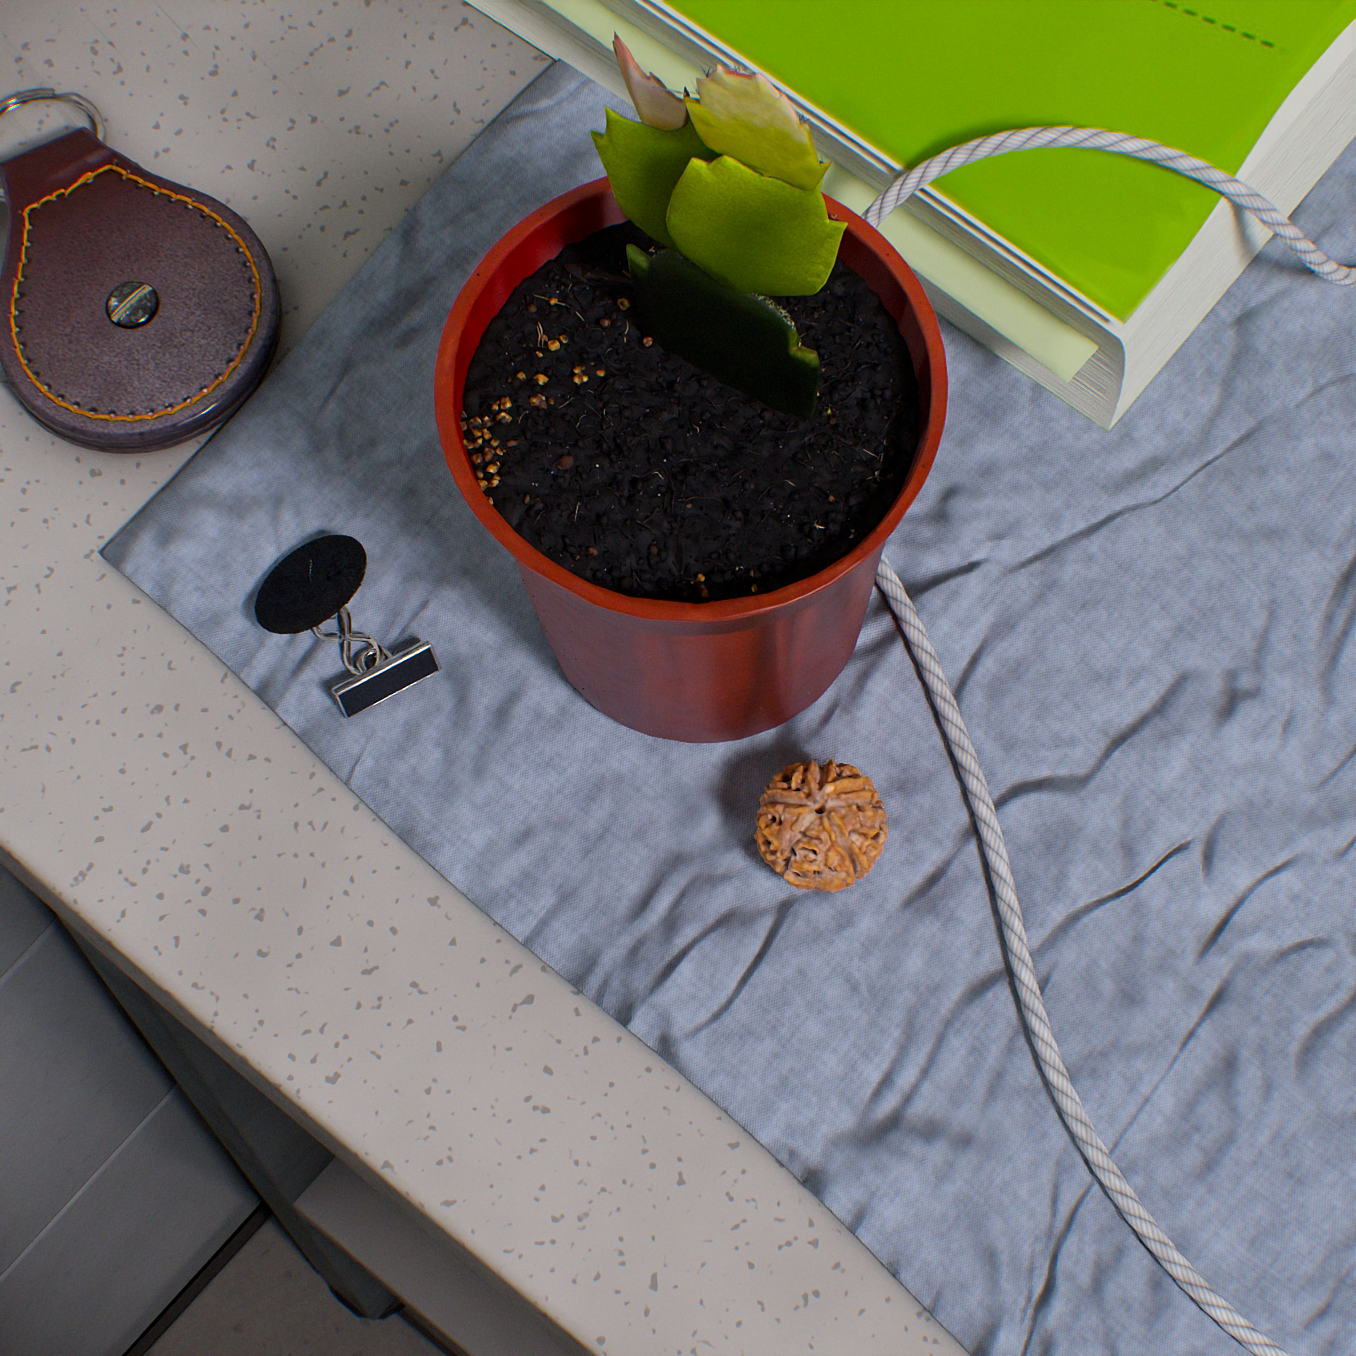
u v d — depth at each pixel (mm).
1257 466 492
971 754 471
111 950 478
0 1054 966
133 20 534
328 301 510
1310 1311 439
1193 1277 438
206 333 499
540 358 426
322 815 475
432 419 499
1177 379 498
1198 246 467
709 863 469
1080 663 480
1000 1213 446
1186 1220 445
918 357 422
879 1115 453
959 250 484
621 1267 447
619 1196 451
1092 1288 441
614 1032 461
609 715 474
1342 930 461
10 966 929
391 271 510
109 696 484
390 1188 459
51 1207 1096
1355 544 486
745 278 393
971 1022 458
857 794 455
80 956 971
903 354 425
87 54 531
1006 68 475
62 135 517
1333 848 467
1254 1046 455
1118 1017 457
